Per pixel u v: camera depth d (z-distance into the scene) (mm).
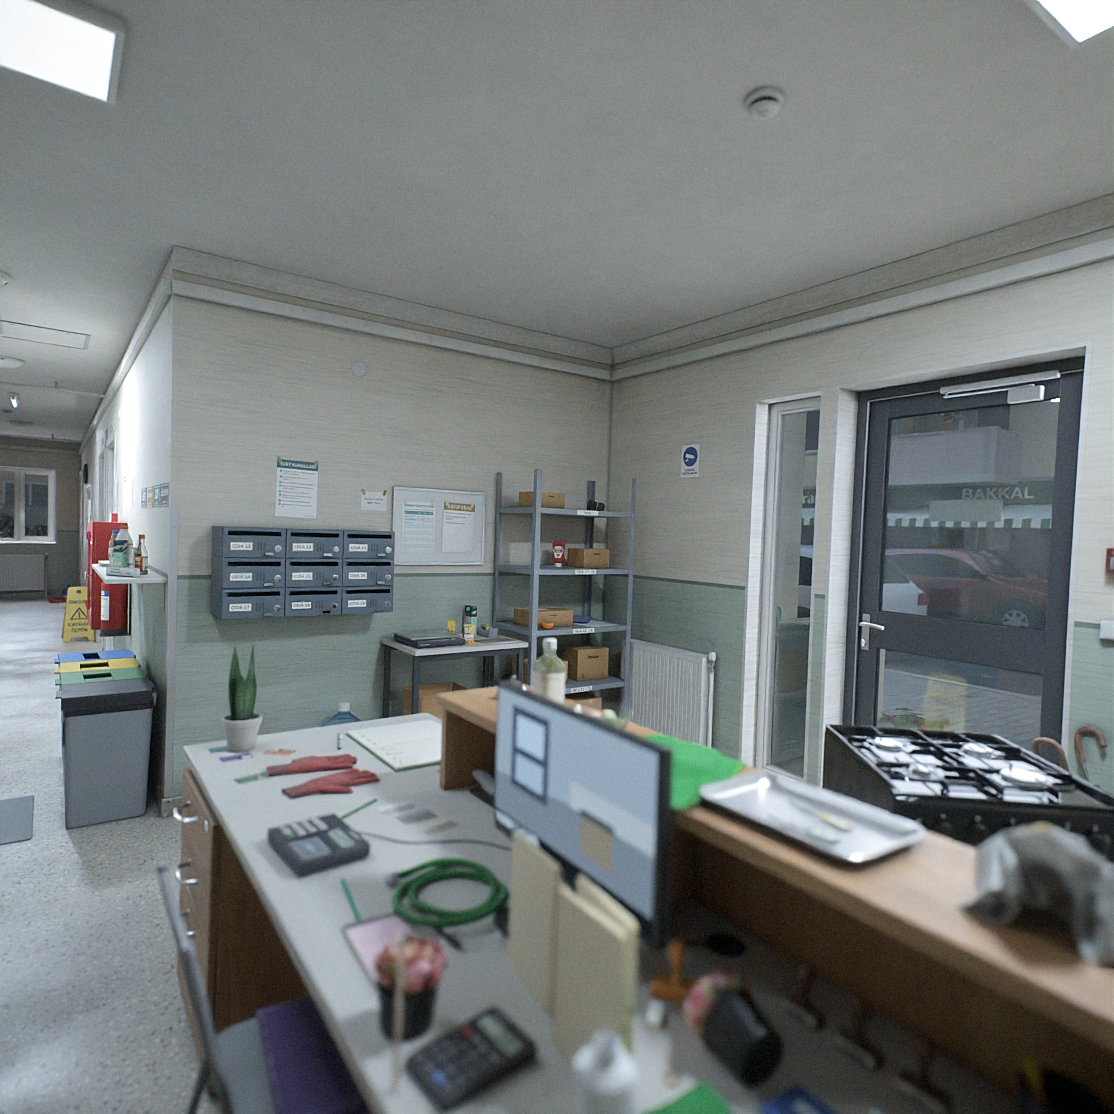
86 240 3305
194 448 3462
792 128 2198
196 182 2688
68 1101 1806
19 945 2434
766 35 1806
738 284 3535
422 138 2317
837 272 3347
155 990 2213
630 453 4771
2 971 2300
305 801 1778
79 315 4540
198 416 3466
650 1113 856
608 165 2441
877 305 3313
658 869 1016
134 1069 1906
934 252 3075
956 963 808
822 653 3572
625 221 2866
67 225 3147
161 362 3702
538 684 1668
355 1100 1220
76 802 3322
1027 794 1718
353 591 3942
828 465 3553
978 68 1918
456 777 1897
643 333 4436
